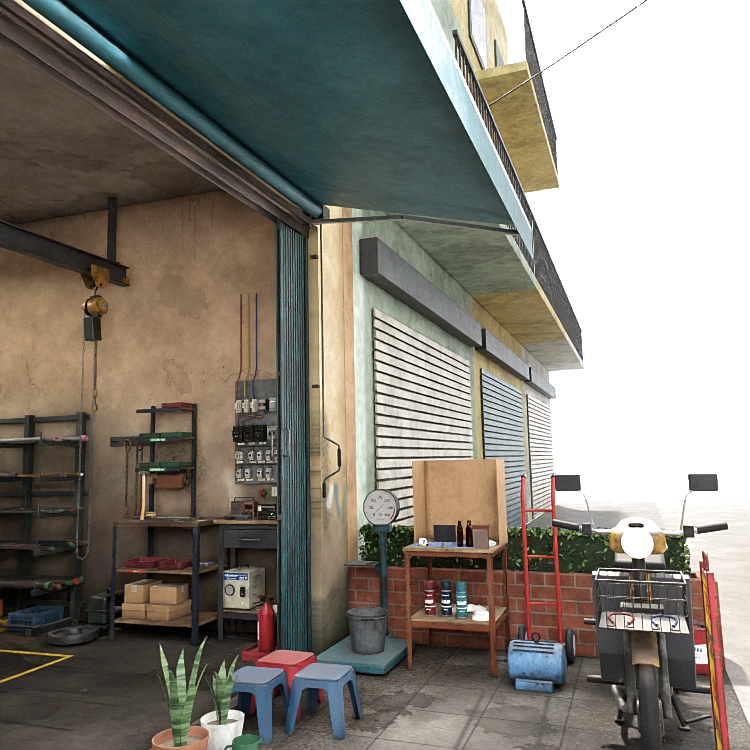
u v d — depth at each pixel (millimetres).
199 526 5013
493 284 9097
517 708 3564
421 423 6913
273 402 5315
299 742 3194
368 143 3221
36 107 4409
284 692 3413
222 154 3682
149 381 5818
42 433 6153
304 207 4524
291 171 4049
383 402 5885
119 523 5218
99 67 2847
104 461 5892
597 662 4327
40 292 6328
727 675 4058
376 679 4067
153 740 2787
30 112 4470
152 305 5887
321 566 4633
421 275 6778
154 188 5706
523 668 3847
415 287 6556
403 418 6490
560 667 3784
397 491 6089
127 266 6020
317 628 4598
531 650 3866
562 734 3230
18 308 6399
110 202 5865
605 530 2999
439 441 7528
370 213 5970
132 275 5991
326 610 4664
